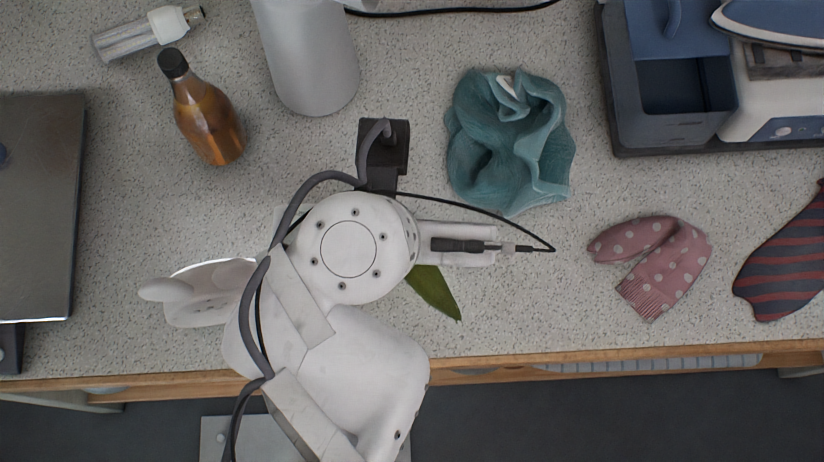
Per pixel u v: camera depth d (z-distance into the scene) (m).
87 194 1.005
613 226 0.962
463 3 1.079
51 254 0.935
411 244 0.518
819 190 0.990
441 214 0.989
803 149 1.006
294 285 0.487
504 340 0.940
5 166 0.970
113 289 0.967
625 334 0.940
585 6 1.074
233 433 0.515
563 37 1.061
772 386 1.776
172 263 0.976
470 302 0.955
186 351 0.943
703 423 1.755
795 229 0.967
